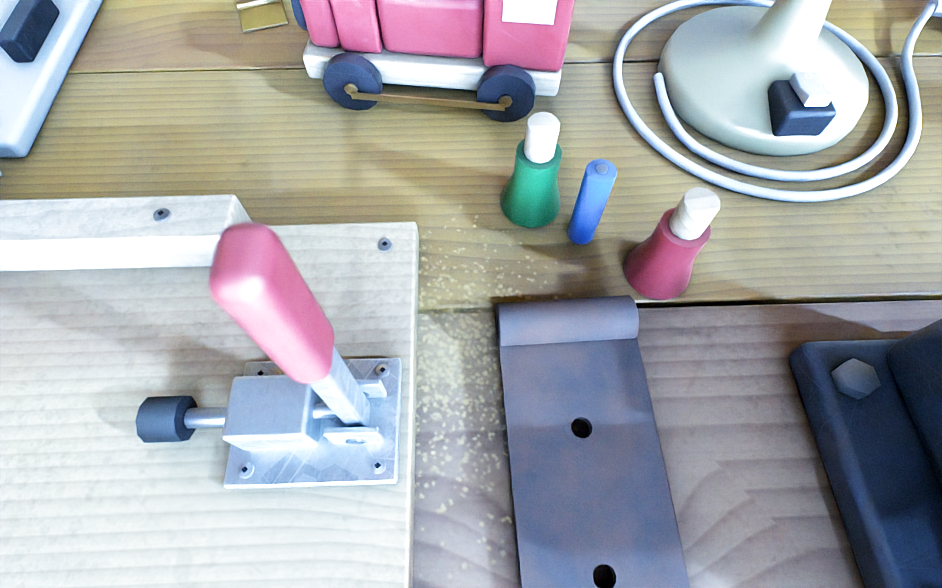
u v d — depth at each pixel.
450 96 0.315
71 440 0.203
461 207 0.276
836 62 0.294
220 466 0.198
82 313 0.229
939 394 0.188
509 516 0.205
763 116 0.282
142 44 0.338
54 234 0.219
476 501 0.208
